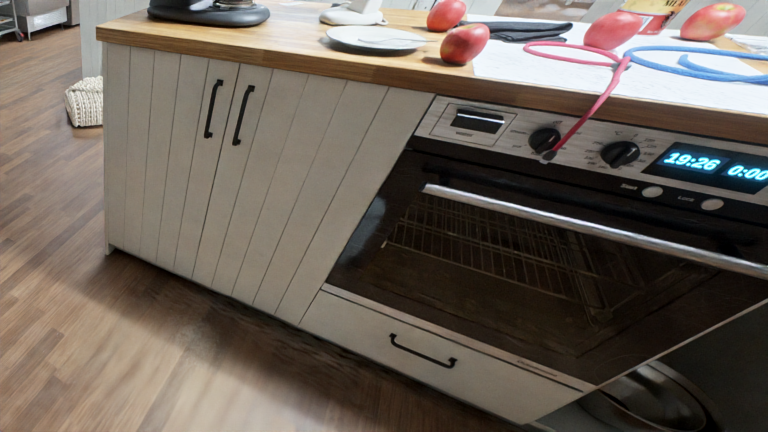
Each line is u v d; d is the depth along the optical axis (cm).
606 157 63.7
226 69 92.9
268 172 102.0
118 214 147.5
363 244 98.3
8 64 384.3
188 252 137.2
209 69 95.2
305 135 91.1
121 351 131.2
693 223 63.7
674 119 57.8
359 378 121.6
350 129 84.9
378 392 118.0
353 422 111.4
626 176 64.9
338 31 87.9
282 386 120.2
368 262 100.3
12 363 128.7
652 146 61.4
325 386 119.9
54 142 251.6
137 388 120.9
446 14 87.5
